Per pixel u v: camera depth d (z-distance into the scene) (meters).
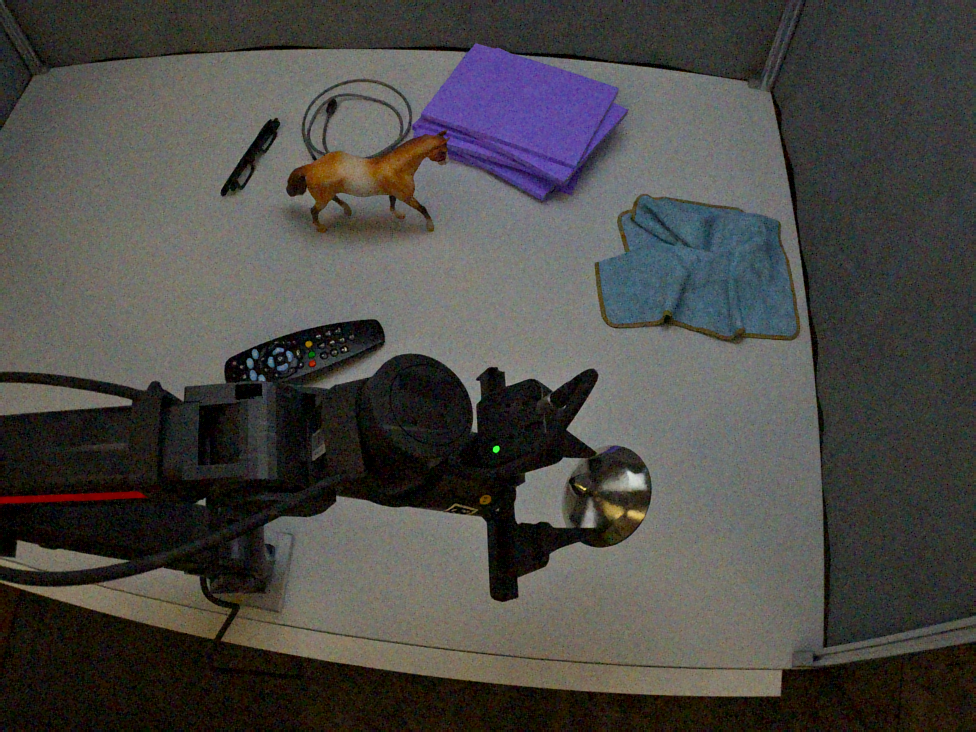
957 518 0.488
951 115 0.517
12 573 0.274
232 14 1.047
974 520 0.463
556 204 0.947
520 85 0.961
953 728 1.328
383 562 0.753
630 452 0.540
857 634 0.627
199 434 0.392
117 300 0.906
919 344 0.583
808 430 0.801
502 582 0.454
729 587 0.729
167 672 1.462
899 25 0.602
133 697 1.434
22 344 0.883
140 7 1.023
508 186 0.962
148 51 1.117
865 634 0.610
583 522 0.534
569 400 0.374
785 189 0.955
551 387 0.835
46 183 1.010
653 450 0.798
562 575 0.743
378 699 1.441
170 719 1.415
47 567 0.750
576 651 0.708
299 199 0.964
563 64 1.068
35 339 0.885
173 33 1.085
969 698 1.354
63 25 1.051
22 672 1.447
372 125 1.020
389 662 0.711
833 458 0.752
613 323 0.866
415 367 0.394
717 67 1.041
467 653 0.713
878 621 0.589
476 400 0.830
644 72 1.059
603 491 0.526
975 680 1.371
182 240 0.943
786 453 0.791
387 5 1.018
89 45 1.103
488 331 0.868
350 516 0.776
